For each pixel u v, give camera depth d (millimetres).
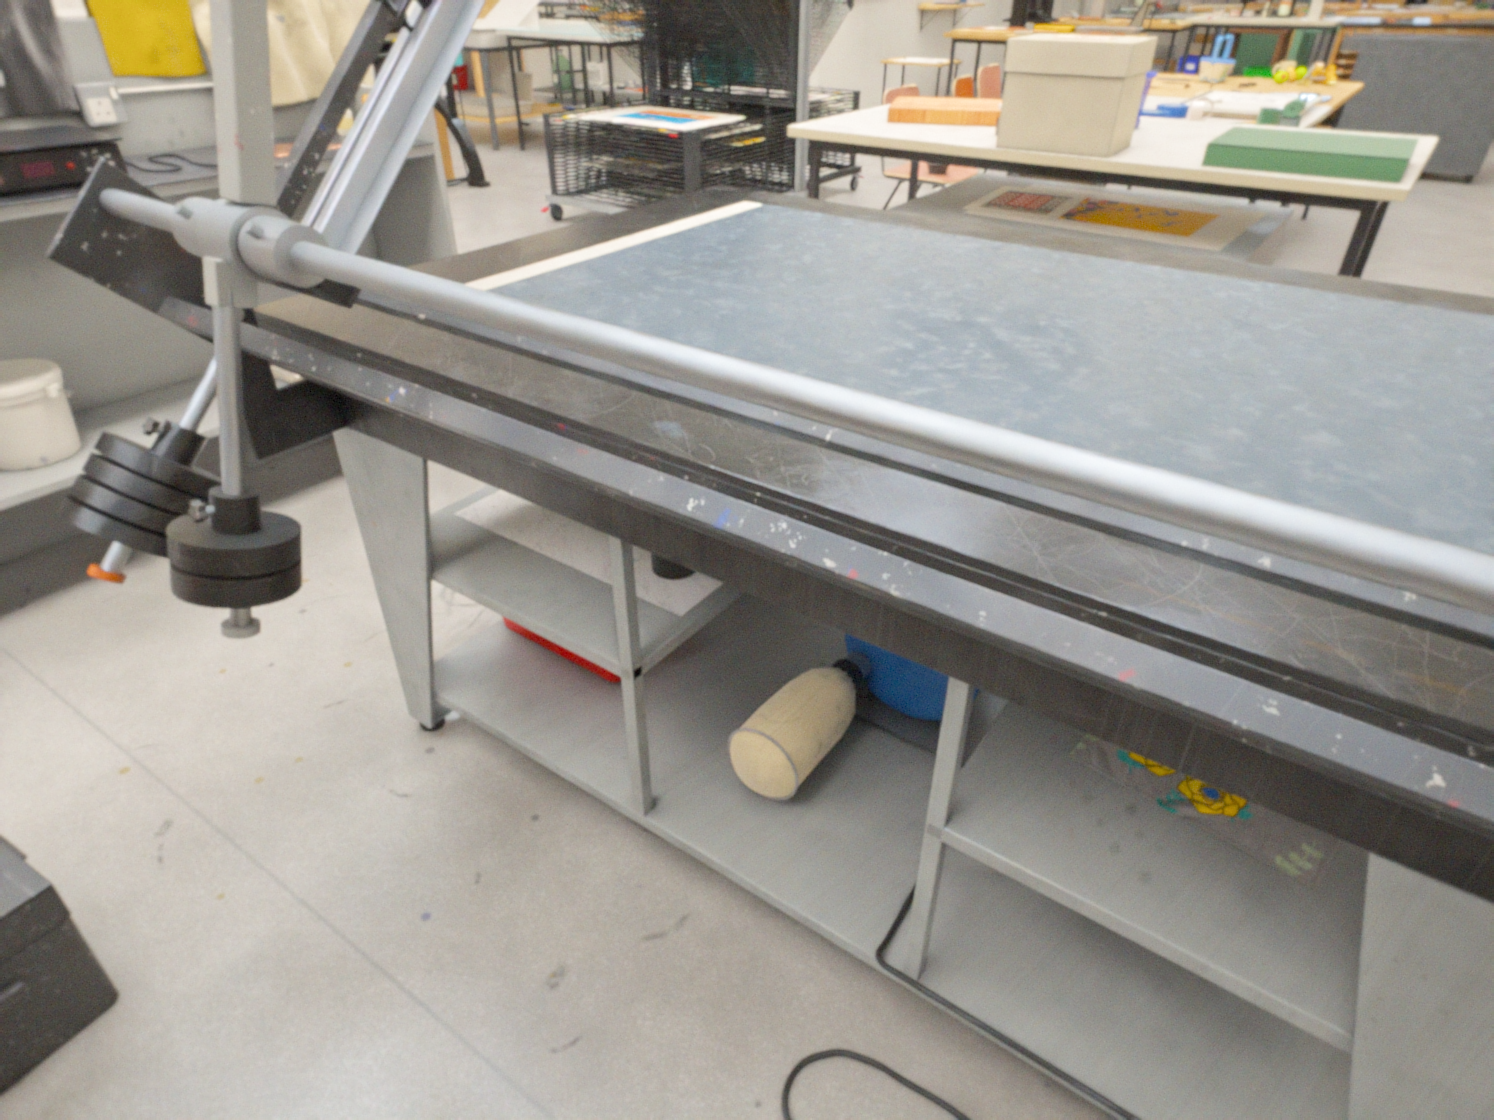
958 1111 1255
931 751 1649
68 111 2202
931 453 608
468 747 1838
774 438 1031
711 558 1112
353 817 1687
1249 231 2667
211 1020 1368
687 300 1452
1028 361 1235
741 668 1849
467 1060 1318
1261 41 11645
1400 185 2118
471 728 1883
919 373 1197
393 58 1292
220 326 1008
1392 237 5331
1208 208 2914
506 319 796
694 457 990
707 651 1894
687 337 1307
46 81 2115
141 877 1579
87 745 1841
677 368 704
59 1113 1263
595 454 860
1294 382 1175
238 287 1006
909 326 1353
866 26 9127
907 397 1130
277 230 943
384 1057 1322
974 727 1693
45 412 2108
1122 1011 1251
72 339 2351
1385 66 6513
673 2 4756
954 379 1180
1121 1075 1180
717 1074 1302
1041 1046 1209
